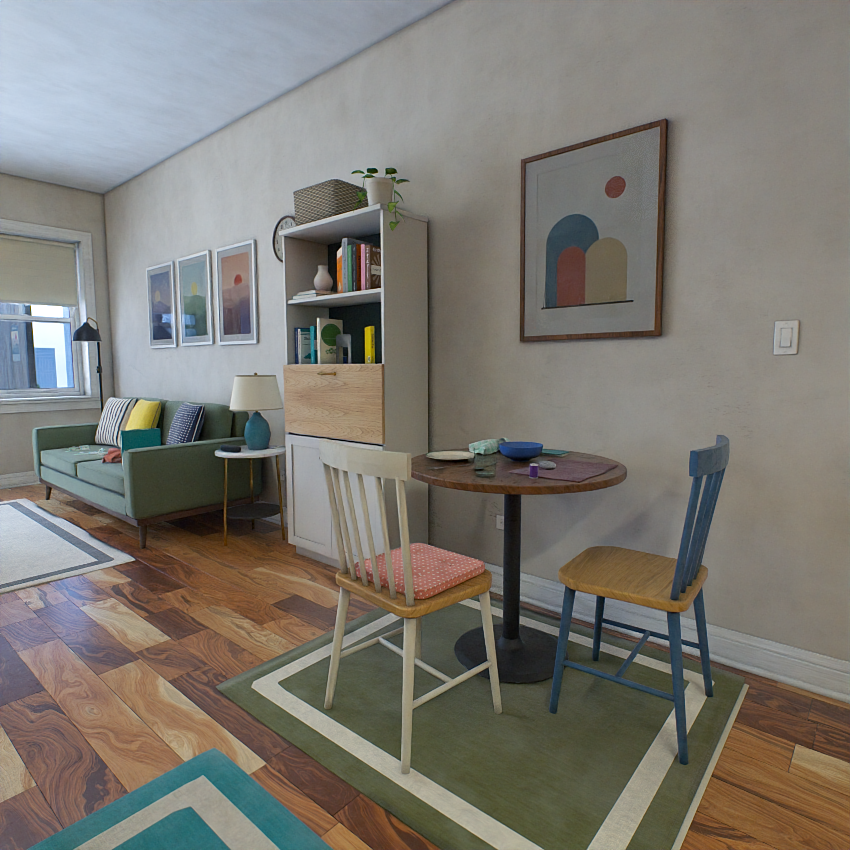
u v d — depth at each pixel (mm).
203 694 1855
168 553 3265
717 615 2058
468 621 2379
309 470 3056
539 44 2347
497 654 2047
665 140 2030
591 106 2222
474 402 2716
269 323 3800
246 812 1357
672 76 2016
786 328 1842
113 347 5635
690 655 2094
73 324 5533
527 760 1536
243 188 3883
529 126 2407
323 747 1591
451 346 2782
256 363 3942
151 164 4709
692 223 2012
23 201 5014
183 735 1647
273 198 3662
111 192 5380
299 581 2836
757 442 1930
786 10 1777
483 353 2658
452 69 2649
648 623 2218
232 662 2058
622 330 2193
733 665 2008
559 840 1274
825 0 1710
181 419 3755
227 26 2798
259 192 3761
